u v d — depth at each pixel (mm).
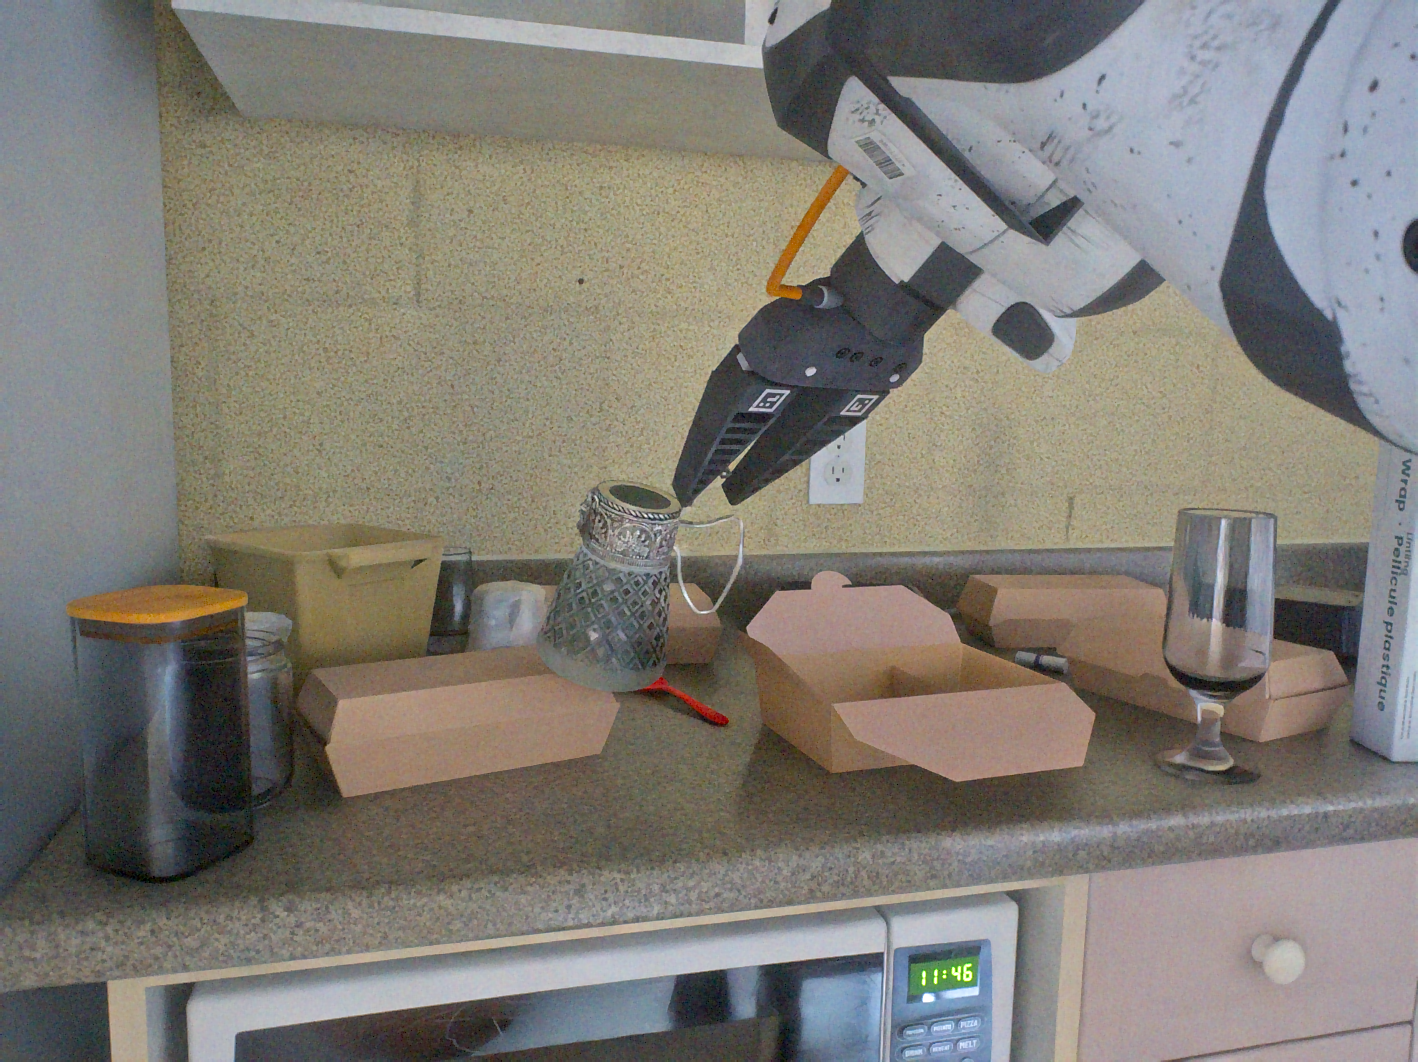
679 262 1200
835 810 681
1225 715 856
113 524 826
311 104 1021
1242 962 756
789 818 667
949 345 1297
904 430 1297
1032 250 397
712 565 1235
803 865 623
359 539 1027
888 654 904
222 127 1065
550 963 646
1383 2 164
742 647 1124
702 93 959
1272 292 189
